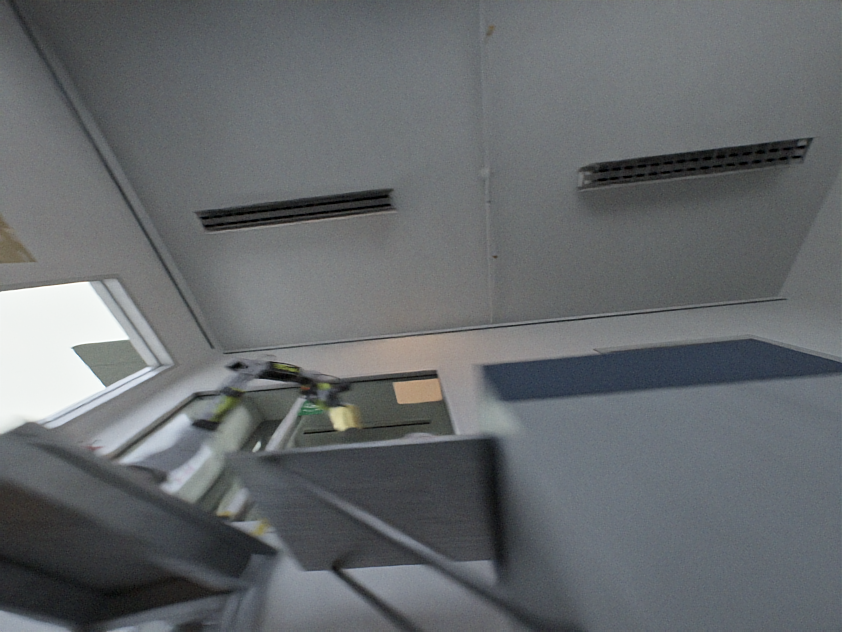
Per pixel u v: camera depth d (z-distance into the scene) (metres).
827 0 1.568
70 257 1.532
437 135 1.847
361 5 1.561
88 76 1.692
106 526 0.264
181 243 2.156
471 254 2.216
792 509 0.177
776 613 0.133
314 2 1.554
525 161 1.921
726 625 0.131
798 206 2.071
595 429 0.264
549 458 0.237
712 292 2.386
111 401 1.602
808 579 0.143
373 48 1.644
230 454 0.438
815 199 2.050
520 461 0.291
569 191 2.011
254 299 2.378
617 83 1.730
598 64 1.687
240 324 2.489
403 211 2.063
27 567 0.374
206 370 2.164
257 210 1.949
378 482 0.461
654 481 0.206
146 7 1.557
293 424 1.381
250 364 0.748
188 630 0.621
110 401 1.597
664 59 1.679
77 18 1.575
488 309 2.442
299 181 1.965
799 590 0.140
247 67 1.679
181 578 0.384
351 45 1.638
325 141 1.857
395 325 2.507
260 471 0.446
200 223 2.090
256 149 1.874
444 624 0.585
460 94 1.748
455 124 1.820
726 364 0.350
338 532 0.532
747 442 0.231
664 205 2.060
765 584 0.143
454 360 1.851
